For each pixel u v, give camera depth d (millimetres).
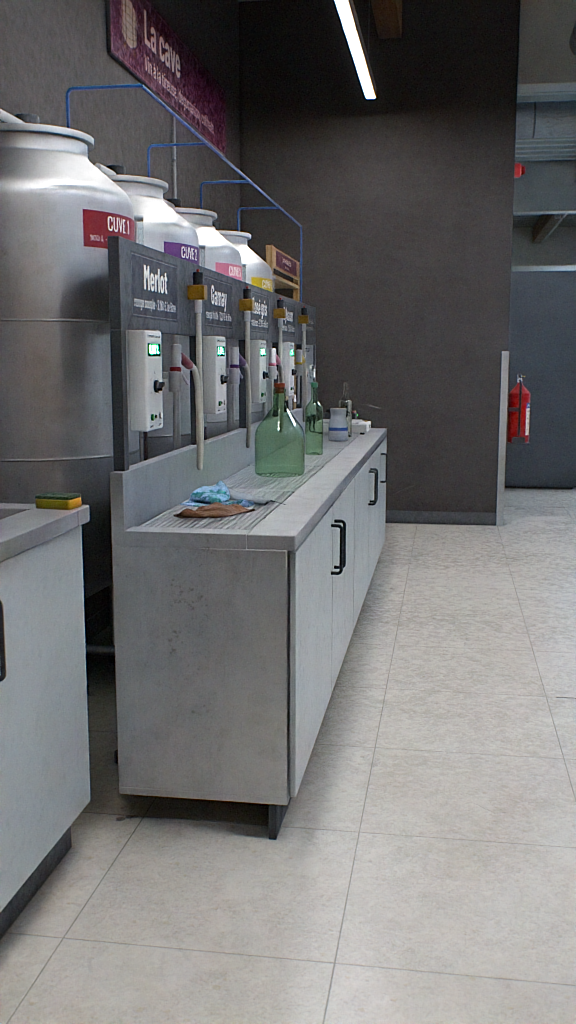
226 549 2562
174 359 2821
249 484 3542
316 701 3048
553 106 8643
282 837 2682
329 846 2633
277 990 2035
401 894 2398
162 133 5479
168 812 2829
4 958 2143
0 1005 1988
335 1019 1946
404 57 7192
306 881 2457
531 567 6110
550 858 2571
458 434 7550
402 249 7402
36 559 2228
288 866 2530
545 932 2240
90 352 2810
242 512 2875
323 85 7307
